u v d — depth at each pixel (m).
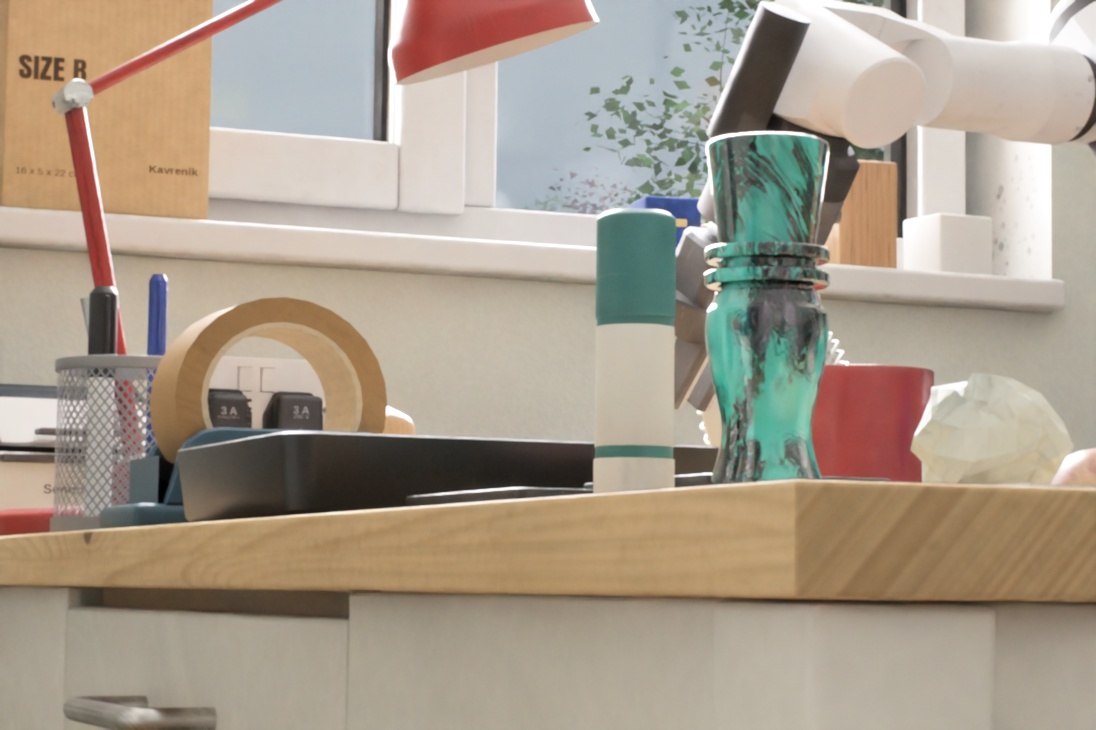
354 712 0.879
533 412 2.168
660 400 0.779
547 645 0.728
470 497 0.878
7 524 1.437
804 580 0.557
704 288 1.649
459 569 0.739
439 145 2.233
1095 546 0.588
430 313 2.138
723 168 0.842
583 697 0.703
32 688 1.357
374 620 0.864
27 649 1.374
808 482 0.560
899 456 1.317
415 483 0.978
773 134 0.834
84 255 2.024
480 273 2.134
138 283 2.040
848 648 0.572
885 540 0.566
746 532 0.577
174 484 1.203
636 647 0.674
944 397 0.824
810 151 0.839
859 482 0.566
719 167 0.844
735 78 1.600
